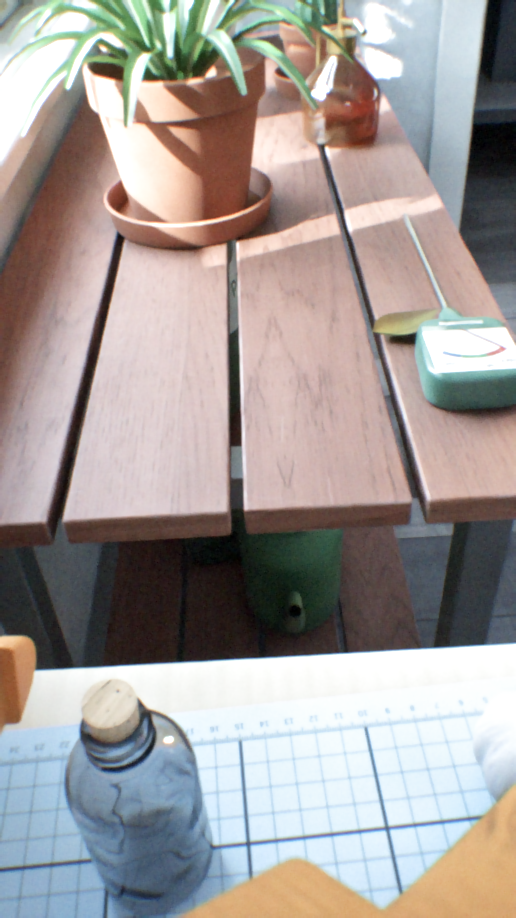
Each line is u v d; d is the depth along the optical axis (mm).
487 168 2683
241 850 273
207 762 299
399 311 532
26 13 1015
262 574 846
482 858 63
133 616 934
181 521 396
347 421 443
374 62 1278
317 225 644
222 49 503
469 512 397
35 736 311
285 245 619
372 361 488
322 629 905
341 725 308
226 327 529
